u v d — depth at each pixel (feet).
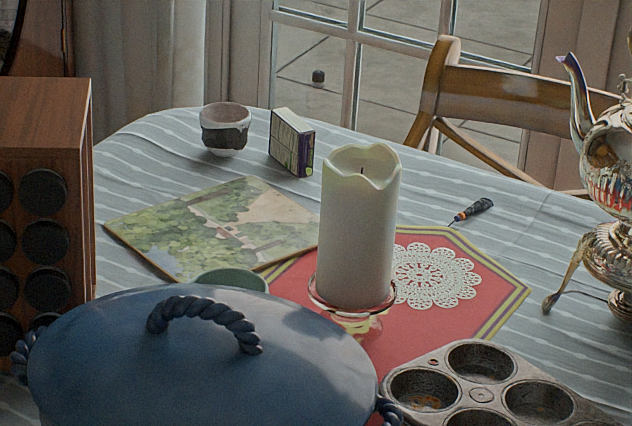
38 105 4.871
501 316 5.593
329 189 5.077
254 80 10.682
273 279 5.742
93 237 5.391
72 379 4.327
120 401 4.214
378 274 5.223
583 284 5.843
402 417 4.445
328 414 4.271
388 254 5.220
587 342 5.472
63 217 4.737
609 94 7.056
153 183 6.402
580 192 7.220
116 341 4.428
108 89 10.539
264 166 6.606
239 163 6.618
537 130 7.252
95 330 4.501
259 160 6.656
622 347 5.455
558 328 5.547
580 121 5.458
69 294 4.827
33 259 4.744
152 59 10.037
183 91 9.878
